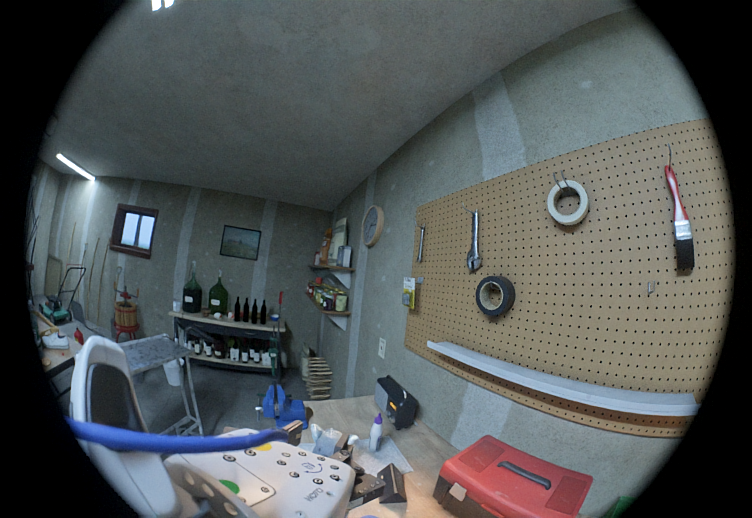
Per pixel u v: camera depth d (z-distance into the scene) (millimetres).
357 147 1412
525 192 517
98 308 1021
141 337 1558
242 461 62
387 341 1136
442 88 795
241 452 71
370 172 1788
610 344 243
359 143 1360
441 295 792
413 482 385
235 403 1464
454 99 851
